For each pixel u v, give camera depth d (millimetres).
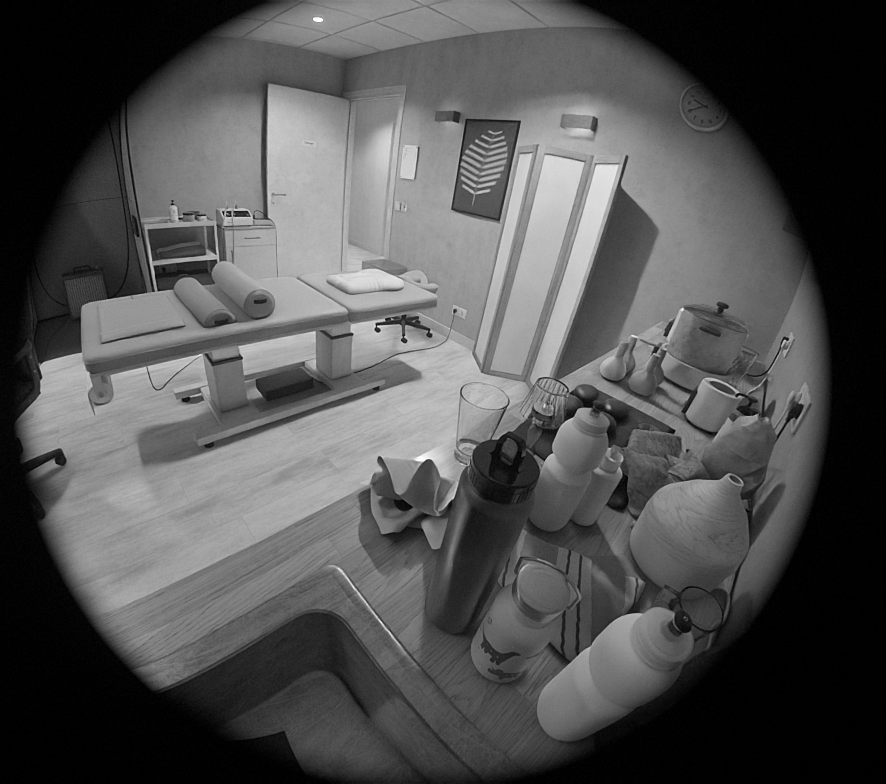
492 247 2911
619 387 1085
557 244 2412
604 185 2007
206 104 2918
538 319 2691
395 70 3096
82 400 1953
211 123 3036
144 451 1718
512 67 2330
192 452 1775
